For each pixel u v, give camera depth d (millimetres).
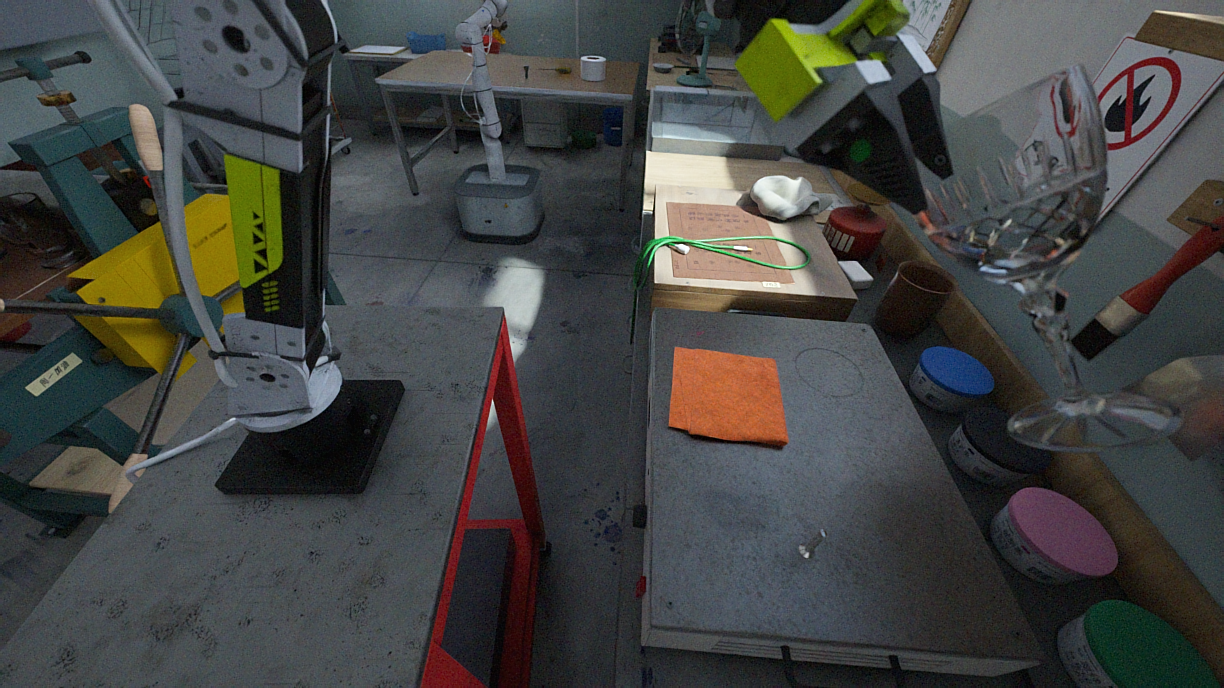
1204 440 420
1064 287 616
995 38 773
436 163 3412
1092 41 598
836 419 553
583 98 2466
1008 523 511
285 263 297
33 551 1251
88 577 366
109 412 860
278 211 270
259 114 236
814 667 435
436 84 2475
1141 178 527
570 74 2713
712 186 1253
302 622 350
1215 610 420
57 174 757
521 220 2483
